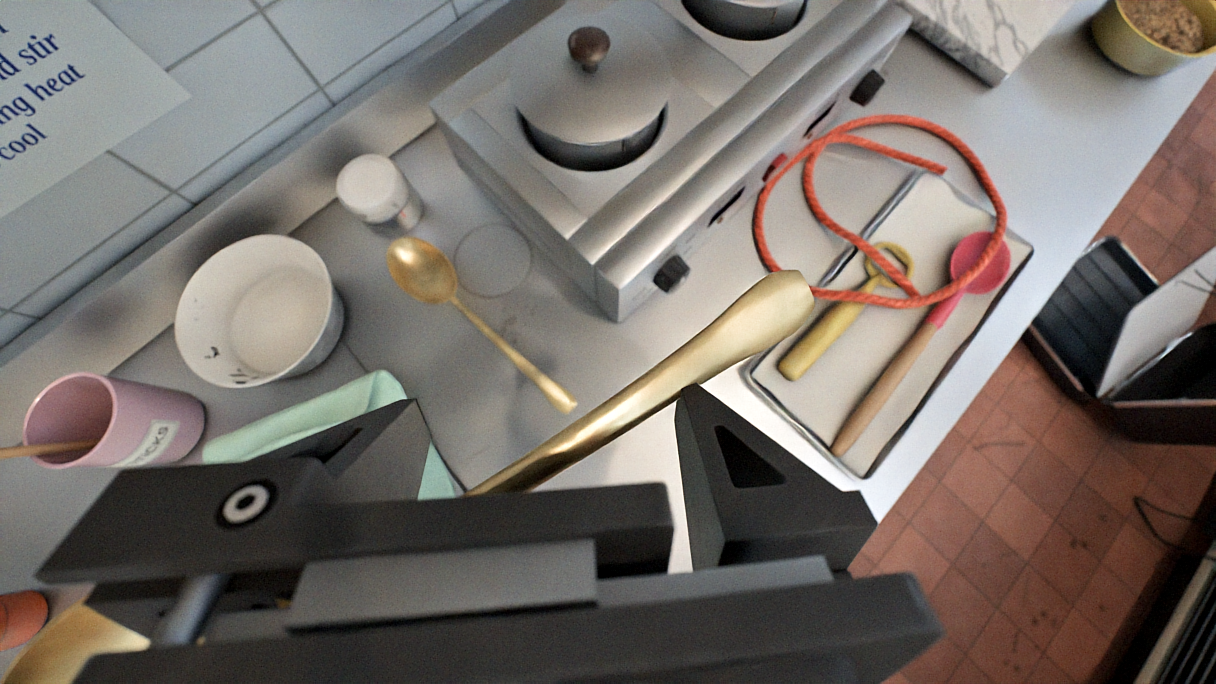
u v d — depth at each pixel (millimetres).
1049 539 1229
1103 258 1436
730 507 93
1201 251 1478
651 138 390
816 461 414
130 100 320
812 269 466
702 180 372
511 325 446
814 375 431
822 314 448
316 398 407
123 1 285
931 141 511
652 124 369
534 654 52
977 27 523
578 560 63
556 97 344
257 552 61
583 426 113
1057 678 1136
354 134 443
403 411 109
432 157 497
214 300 413
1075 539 1229
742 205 458
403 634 53
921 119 507
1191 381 1285
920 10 530
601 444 115
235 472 70
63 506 395
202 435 413
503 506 66
